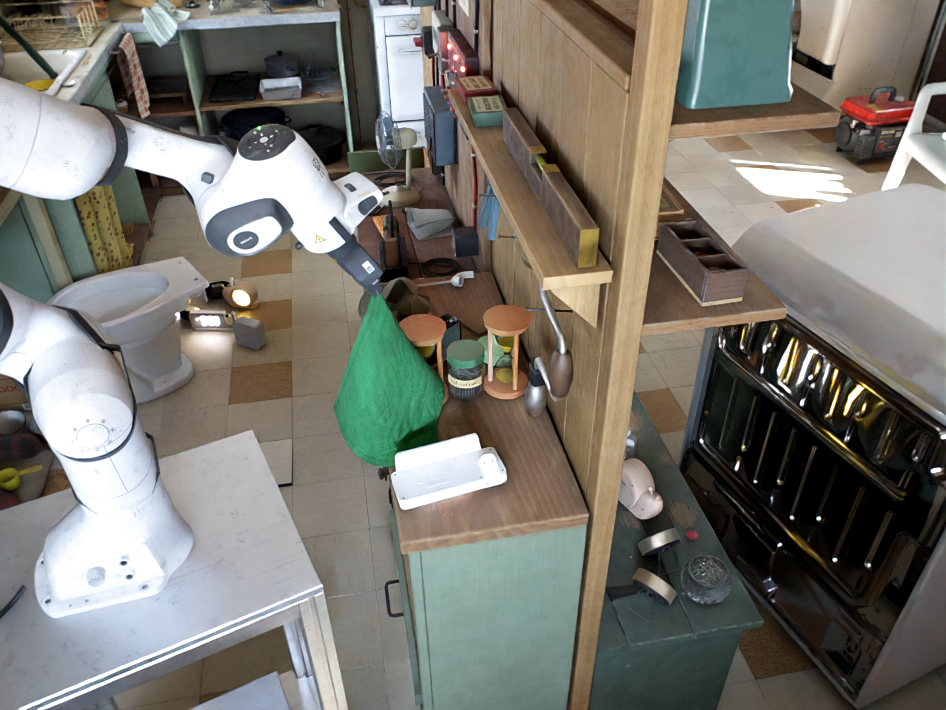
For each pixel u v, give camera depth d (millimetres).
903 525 1592
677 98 969
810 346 1703
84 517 1096
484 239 1877
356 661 2018
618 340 1068
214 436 2709
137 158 990
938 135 3783
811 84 4978
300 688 1799
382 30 3890
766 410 1893
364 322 1265
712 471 2185
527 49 1336
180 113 3989
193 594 1136
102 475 1029
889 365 1514
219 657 2031
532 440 1419
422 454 1332
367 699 1935
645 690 1700
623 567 1695
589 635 1485
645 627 1576
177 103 4090
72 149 839
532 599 1391
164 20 3707
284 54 4345
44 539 1220
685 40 940
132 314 2627
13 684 1025
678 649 1626
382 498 2471
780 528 1960
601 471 1219
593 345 1165
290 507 2444
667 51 842
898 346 1516
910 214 1877
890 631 1724
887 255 1720
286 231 1022
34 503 1281
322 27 4409
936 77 4873
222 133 4650
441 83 2202
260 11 3841
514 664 1504
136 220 3827
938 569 1557
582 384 1249
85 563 1095
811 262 1712
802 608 1973
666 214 1242
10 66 3264
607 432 1170
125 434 951
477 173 1851
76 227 2838
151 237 3882
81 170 855
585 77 1053
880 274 1655
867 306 1588
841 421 1676
